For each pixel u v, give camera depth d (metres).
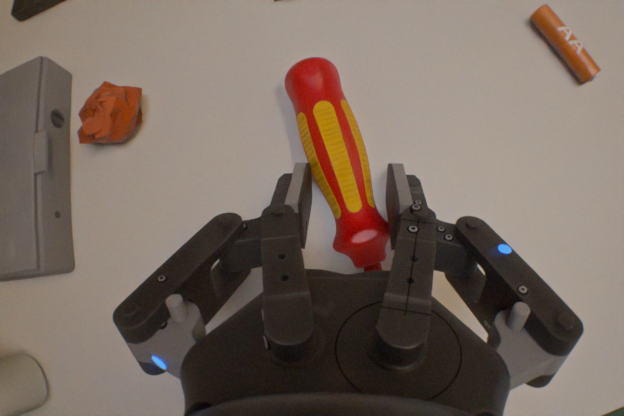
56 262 0.181
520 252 0.175
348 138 0.164
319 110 0.167
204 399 0.080
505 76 0.187
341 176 0.163
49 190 0.184
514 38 0.189
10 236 0.171
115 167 0.202
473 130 0.185
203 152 0.198
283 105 0.196
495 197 0.180
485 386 0.078
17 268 0.168
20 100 0.181
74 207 0.202
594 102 0.180
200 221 0.193
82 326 0.193
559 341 0.085
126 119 0.183
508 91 0.185
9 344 0.198
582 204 0.174
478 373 0.081
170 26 0.210
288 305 0.092
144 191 0.199
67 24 0.221
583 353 0.165
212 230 0.131
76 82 0.213
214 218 0.137
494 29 0.190
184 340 0.101
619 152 0.175
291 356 0.085
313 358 0.087
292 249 0.113
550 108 0.182
